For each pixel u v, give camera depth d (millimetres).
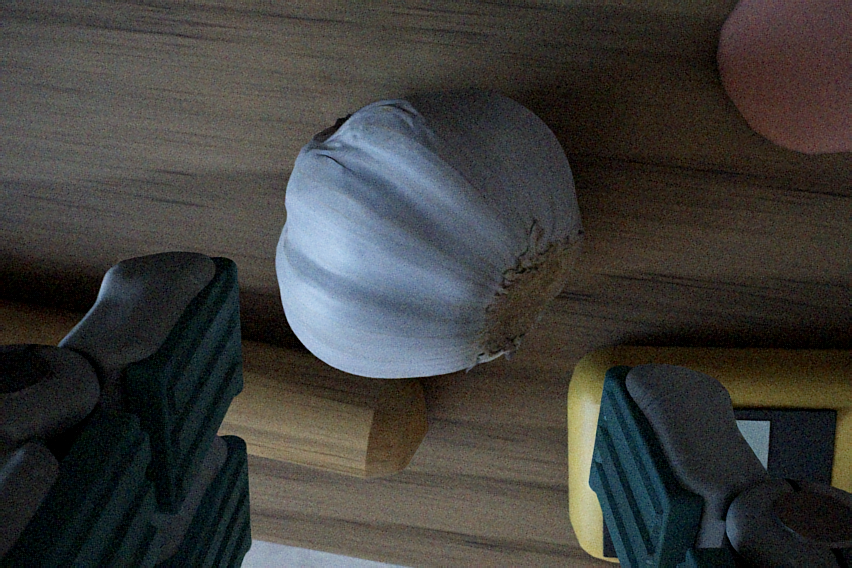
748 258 175
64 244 198
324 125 179
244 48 177
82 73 184
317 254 141
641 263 179
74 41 182
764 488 96
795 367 166
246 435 180
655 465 101
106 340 93
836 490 97
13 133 191
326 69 176
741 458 102
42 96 187
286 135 181
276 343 198
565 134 172
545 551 204
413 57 172
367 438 175
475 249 136
